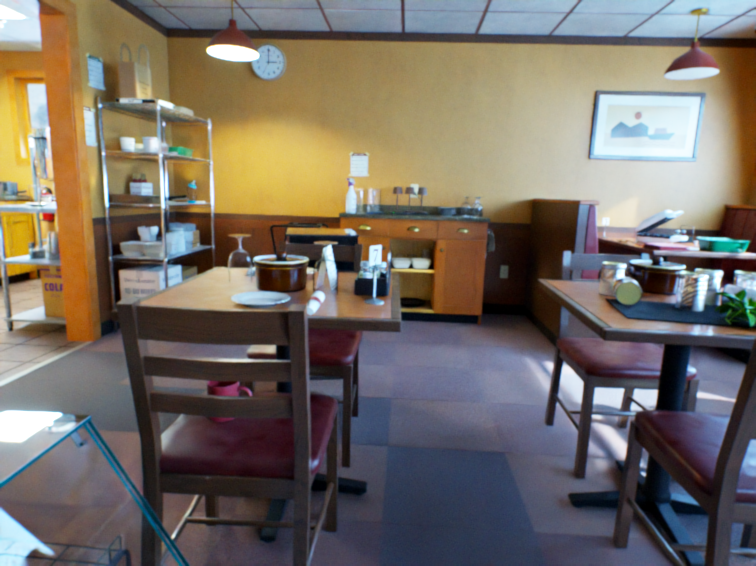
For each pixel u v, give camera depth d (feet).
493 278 14.617
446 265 13.156
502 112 13.749
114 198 11.393
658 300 5.325
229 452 3.767
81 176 10.379
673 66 11.358
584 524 5.357
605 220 13.834
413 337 12.123
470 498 5.752
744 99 13.368
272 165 14.343
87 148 10.626
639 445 4.769
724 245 10.616
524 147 13.890
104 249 11.369
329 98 13.918
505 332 12.833
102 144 10.969
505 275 14.564
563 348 6.854
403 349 11.166
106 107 11.231
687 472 3.815
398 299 4.954
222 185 14.524
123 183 12.022
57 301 11.642
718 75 13.291
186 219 14.758
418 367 10.039
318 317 4.150
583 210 10.292
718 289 5.054
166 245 11.368
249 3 11.722
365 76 13.760
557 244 11.652
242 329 3.246
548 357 10.931
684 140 13.607
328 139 14.126
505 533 5.174
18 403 7.835
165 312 3.253
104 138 11.203
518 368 10.168
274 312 3.239
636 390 9.191
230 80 13.967
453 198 14.249
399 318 4.211
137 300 3.288
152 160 13.338
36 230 17.788
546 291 5.994
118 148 11.757
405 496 5.751
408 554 4.828
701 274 4.839
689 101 13.418
